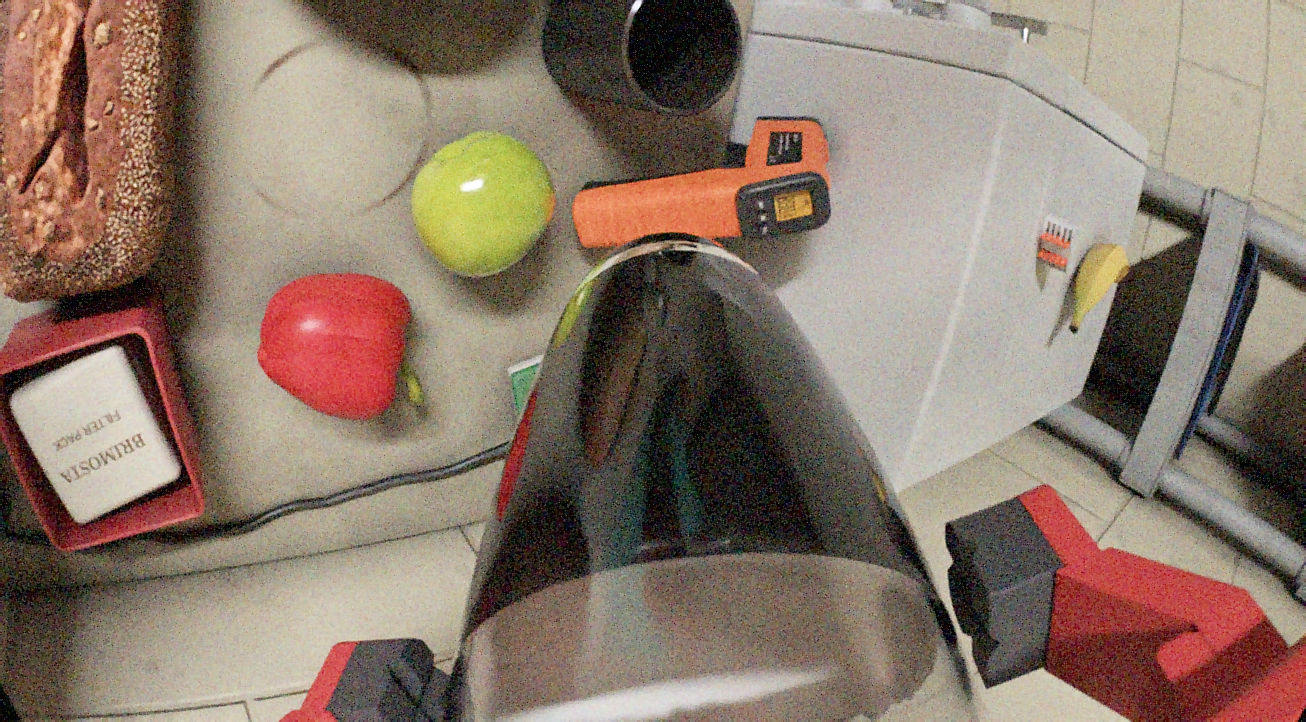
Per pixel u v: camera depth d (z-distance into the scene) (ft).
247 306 1.119
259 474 1.253
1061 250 1.443
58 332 0.751
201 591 1.191
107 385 0.798
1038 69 1.208
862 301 1.528
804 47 1.559
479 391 1.521
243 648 1.096
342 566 1.421
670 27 1.298
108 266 0.706
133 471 0.869
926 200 1.354
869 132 1.448
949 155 1.290
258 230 1.080
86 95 0.623
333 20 1.002
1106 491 2.311
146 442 0.874
